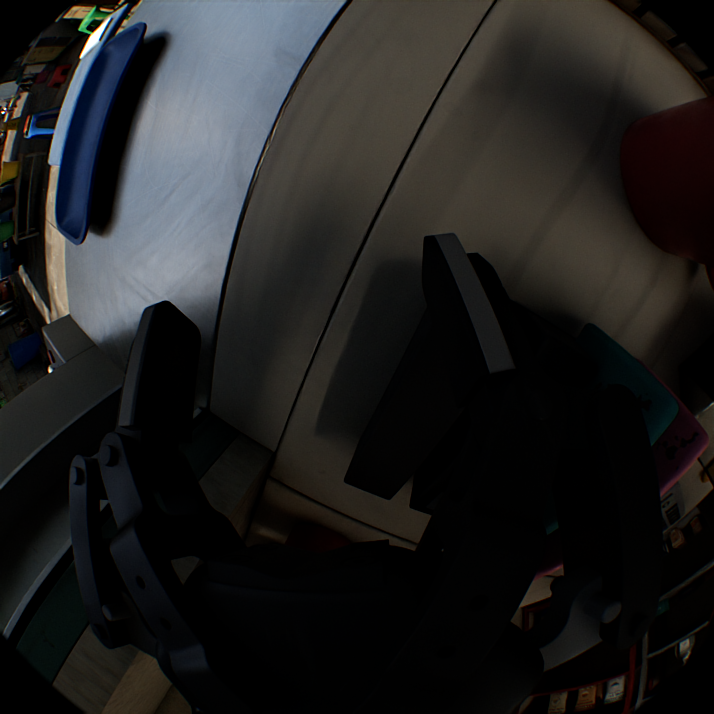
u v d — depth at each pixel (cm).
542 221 10.3
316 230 13.5
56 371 22.8
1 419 12.7
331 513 25.1
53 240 157.4
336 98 9.9
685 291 8.2
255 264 15.3
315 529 26.7
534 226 10.5
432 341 10.4
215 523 5.6
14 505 7.0
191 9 5.8
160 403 5.8
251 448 22.4
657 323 9.9
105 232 17.5
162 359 6.2
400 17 6.5
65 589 5.3
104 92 9.9
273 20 7.3
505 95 7.8
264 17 7.1
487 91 8.0
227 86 10.2
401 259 13.1
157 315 6.2
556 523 7.7
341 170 11.8
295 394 18.8
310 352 17.0
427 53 7.6
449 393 11.2
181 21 6.6
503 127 8.7
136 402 5.0
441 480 13.6
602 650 48.3
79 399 22.8
